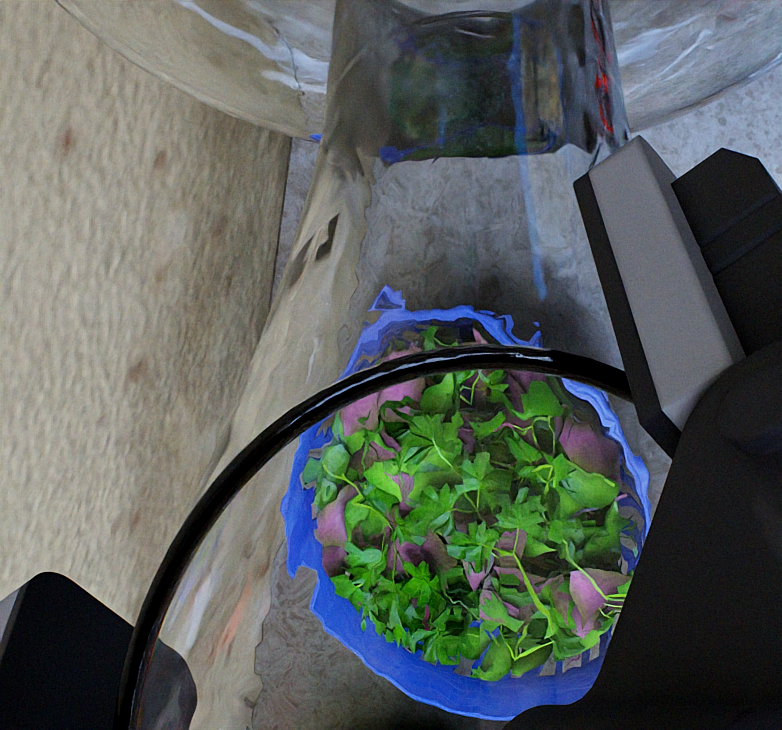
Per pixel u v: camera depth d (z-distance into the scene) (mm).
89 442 583
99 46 480
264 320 745
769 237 84
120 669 129
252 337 735
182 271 618
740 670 53
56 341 525
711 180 93
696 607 58
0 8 415
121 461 623
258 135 649
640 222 88
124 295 569
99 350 563
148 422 638
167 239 591
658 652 57
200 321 658
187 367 662
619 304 83
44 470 551
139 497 658
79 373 553
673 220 85
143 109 529
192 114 573
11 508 534
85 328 545
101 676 126
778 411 61
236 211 655
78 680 123
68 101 473
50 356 524
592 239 92
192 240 617
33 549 564
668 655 57
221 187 628
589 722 51
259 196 677
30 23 434
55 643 123
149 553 695
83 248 521
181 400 668
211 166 609
